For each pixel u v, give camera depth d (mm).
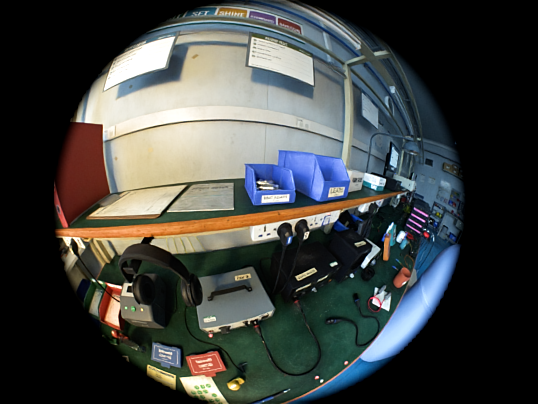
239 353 196
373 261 446
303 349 201
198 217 216
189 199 285
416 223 627
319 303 359
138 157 360
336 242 465
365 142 755
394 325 205
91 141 144
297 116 521
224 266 535
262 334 264
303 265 407
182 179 476
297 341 232
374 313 242
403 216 1020
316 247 494
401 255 478
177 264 182
